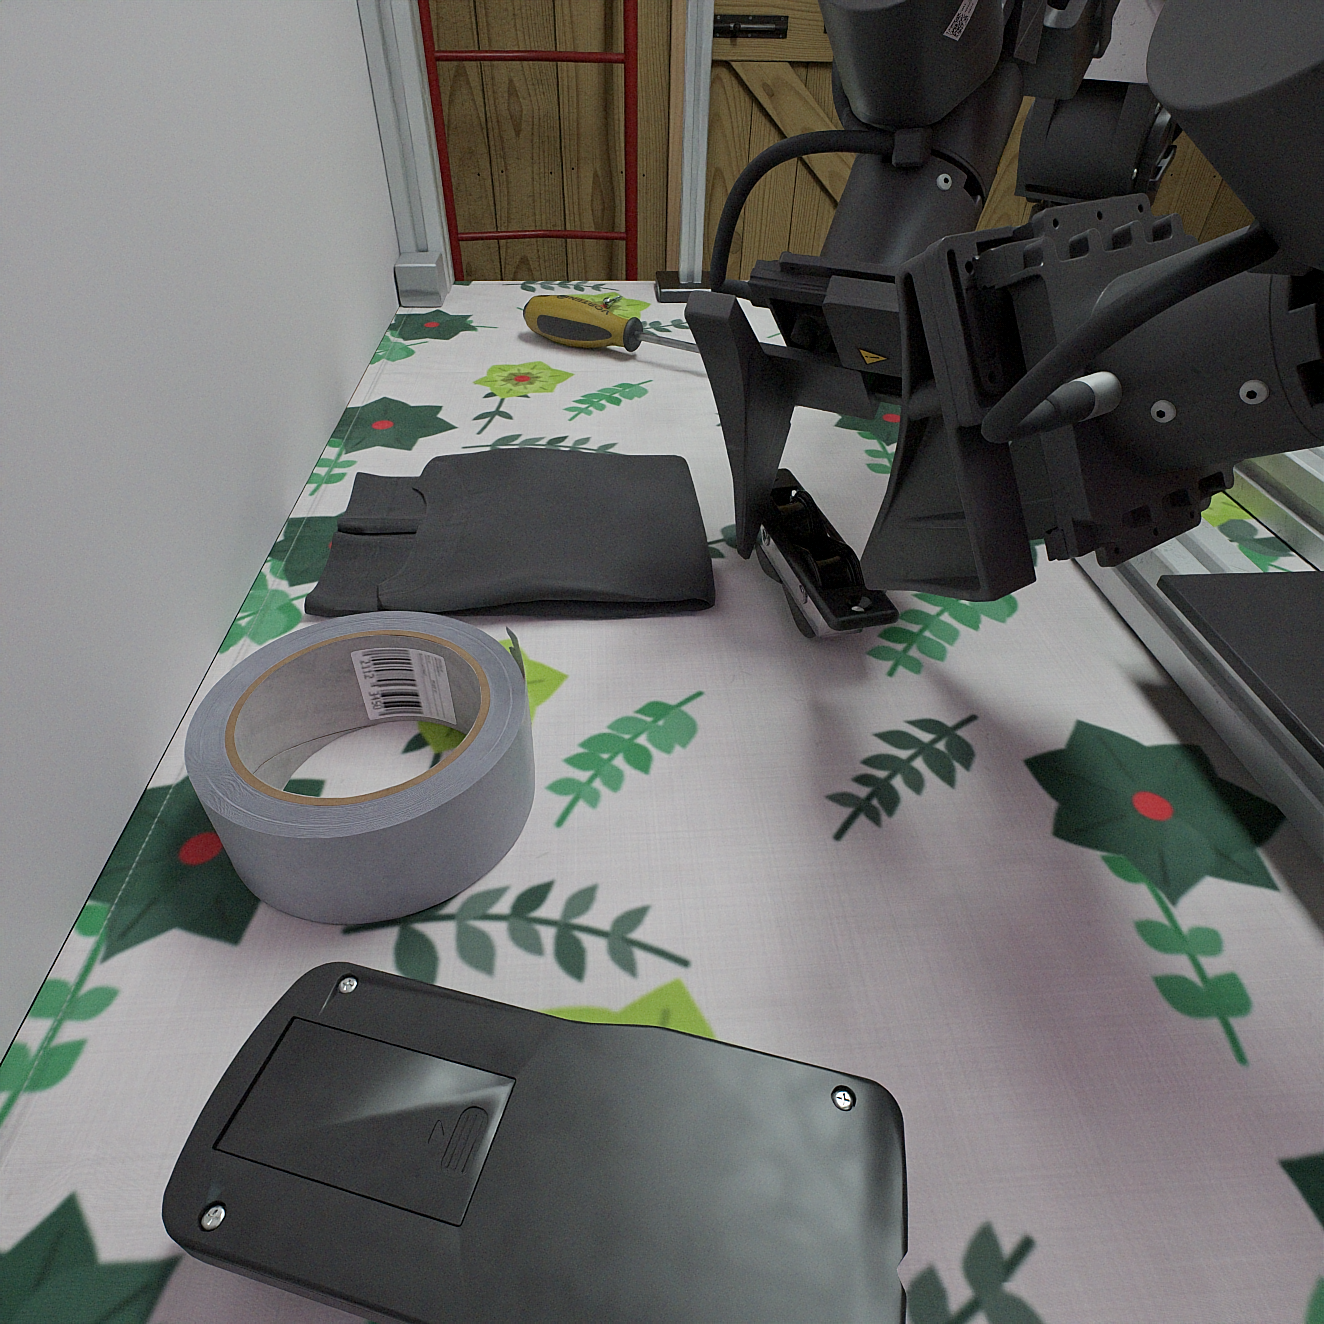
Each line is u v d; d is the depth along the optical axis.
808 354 0.354
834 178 1.822
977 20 0.275
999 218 1.924
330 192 0.555
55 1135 0.221
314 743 0.325
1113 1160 0.221
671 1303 0.167
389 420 0.561
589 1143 0.189
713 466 0.519
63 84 0.276
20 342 0.252
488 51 1.454
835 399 0.382
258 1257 0.171
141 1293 0.195
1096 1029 0.248
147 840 0.294
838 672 0.370
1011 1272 0.201
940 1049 0.242
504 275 1.865
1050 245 0.218
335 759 0.325
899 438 0.267
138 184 0.320
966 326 0.230
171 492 0.337
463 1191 0.181
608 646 0.381
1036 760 0.331
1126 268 0.234
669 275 0.788
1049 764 0.330
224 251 0.393
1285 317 0.185
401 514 0.459
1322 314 0.182
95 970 0.257
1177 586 0.344
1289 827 0.308
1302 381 0.188
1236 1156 0.222
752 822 0.305
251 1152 0.186
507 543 0.426
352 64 0.617
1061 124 0.510
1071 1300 0.197
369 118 0.660
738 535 0.388
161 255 0.335
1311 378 0.190
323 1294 0.168
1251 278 0.191
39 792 0.254
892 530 0.299
